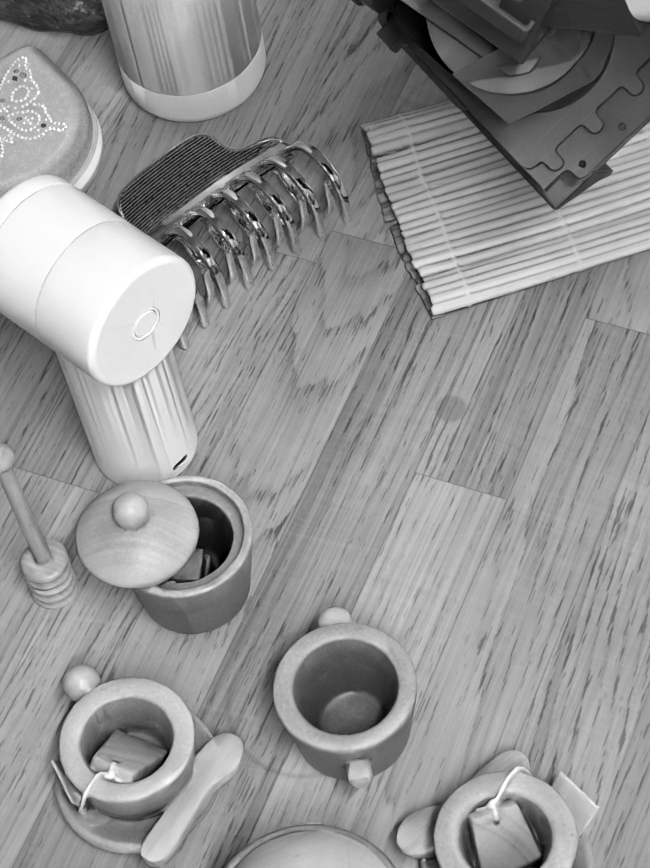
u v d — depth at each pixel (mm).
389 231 1106
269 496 1035
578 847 924
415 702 937
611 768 950
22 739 985
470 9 761
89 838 945
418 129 1121
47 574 996
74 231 941
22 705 994
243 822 955
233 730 977
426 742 965
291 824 952
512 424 1042
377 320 1080
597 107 896
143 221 1092
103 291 925
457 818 907
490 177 1108
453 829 905
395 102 1147
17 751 983
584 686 971
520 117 818
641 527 1007
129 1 1084
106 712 951
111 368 947
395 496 1029
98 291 926
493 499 1022
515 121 819
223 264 1106
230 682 989
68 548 1032
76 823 948
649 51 892
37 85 1130
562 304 1073
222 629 1003
